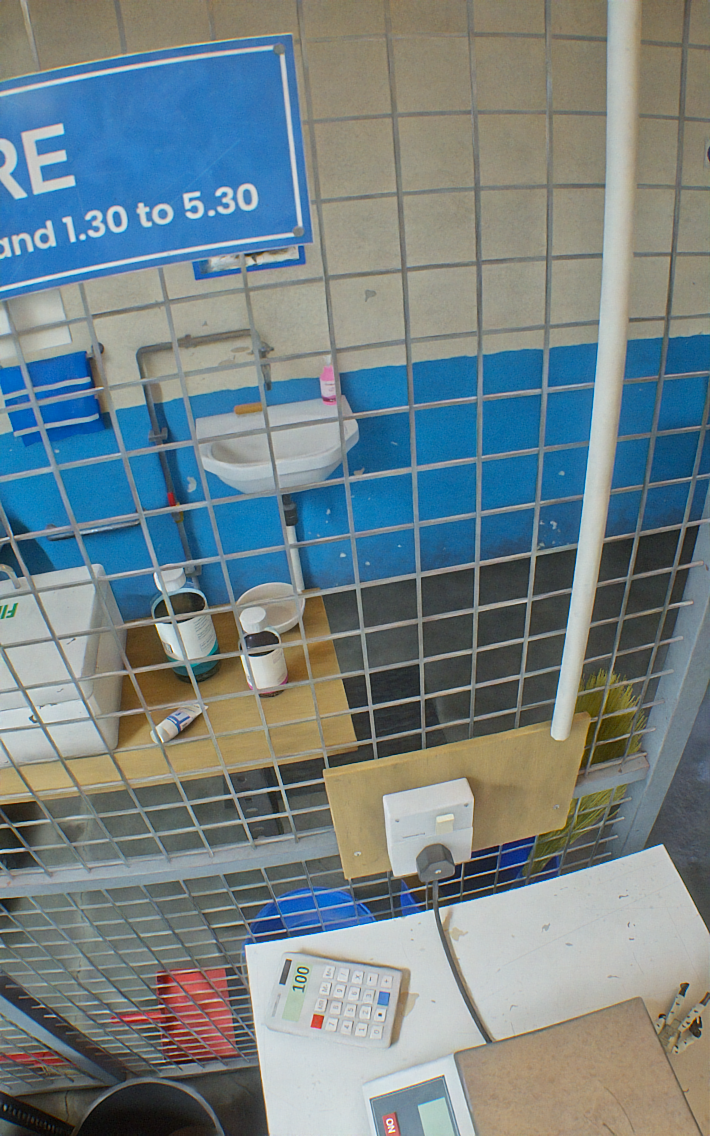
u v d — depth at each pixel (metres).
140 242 0.385
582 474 2.733
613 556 2.855
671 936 0.746
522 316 2.303
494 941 0.775
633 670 2.332
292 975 0.739
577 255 0.447
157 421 2.270
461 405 2.458
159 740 0.631
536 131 1.939
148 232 0.383
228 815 1.986
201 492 2.455
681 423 2.683
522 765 0.729
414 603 2.713
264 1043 0.685
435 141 1.915
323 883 1.789
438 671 2.412
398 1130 0.557
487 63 1.793
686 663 0.701
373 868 0.797
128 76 0.327
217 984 1.551
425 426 2.480
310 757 0.711
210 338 2.093
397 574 2.838
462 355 2.348
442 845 0.728
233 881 1.805
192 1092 1.054
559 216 2.116
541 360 2.413
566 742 0.722
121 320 2.052
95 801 2.037
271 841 0.765
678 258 2.266
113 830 1.949
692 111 1.954
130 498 2.411
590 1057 0.557
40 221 0.363
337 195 1.965
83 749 0.700
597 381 0.467
